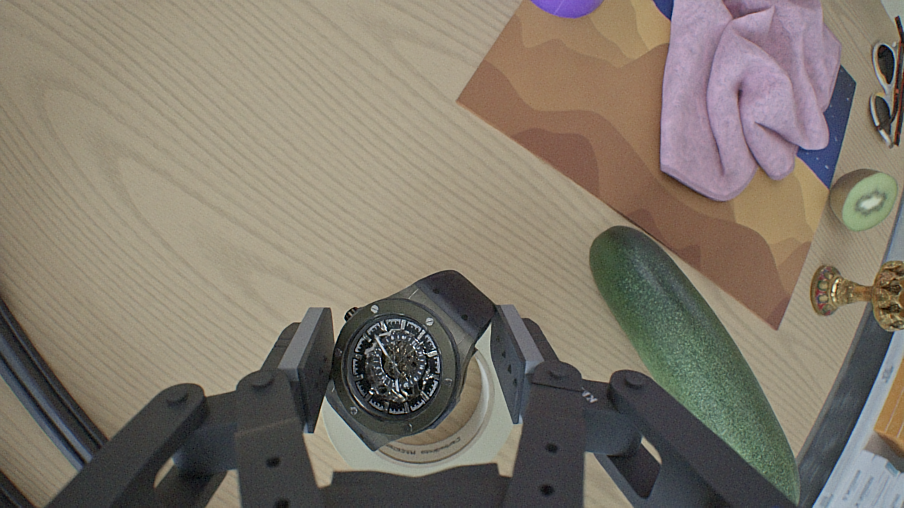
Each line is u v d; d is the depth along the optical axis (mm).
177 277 204
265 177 214
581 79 246
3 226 180
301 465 58
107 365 195
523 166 241
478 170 236
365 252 224
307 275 218
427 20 231
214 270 208
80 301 192
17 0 179
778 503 56
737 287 267
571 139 244
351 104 223
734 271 267
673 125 243
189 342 205
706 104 259
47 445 184
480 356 211
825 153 288
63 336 189
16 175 182
